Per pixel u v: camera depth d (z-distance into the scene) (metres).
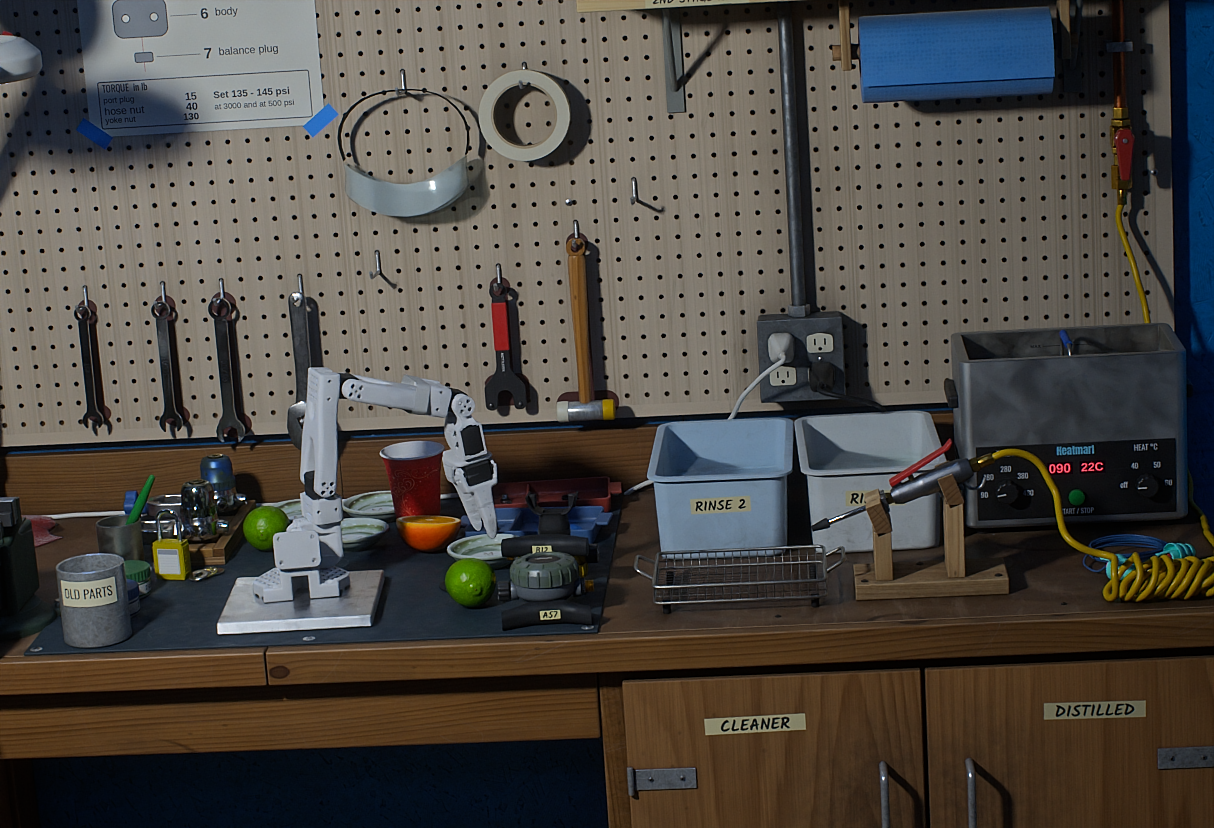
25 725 3.076
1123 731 2.979
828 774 3.012
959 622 2.954
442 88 3.432
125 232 3.498
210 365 3.534
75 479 3.586
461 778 3.683
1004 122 3.396
